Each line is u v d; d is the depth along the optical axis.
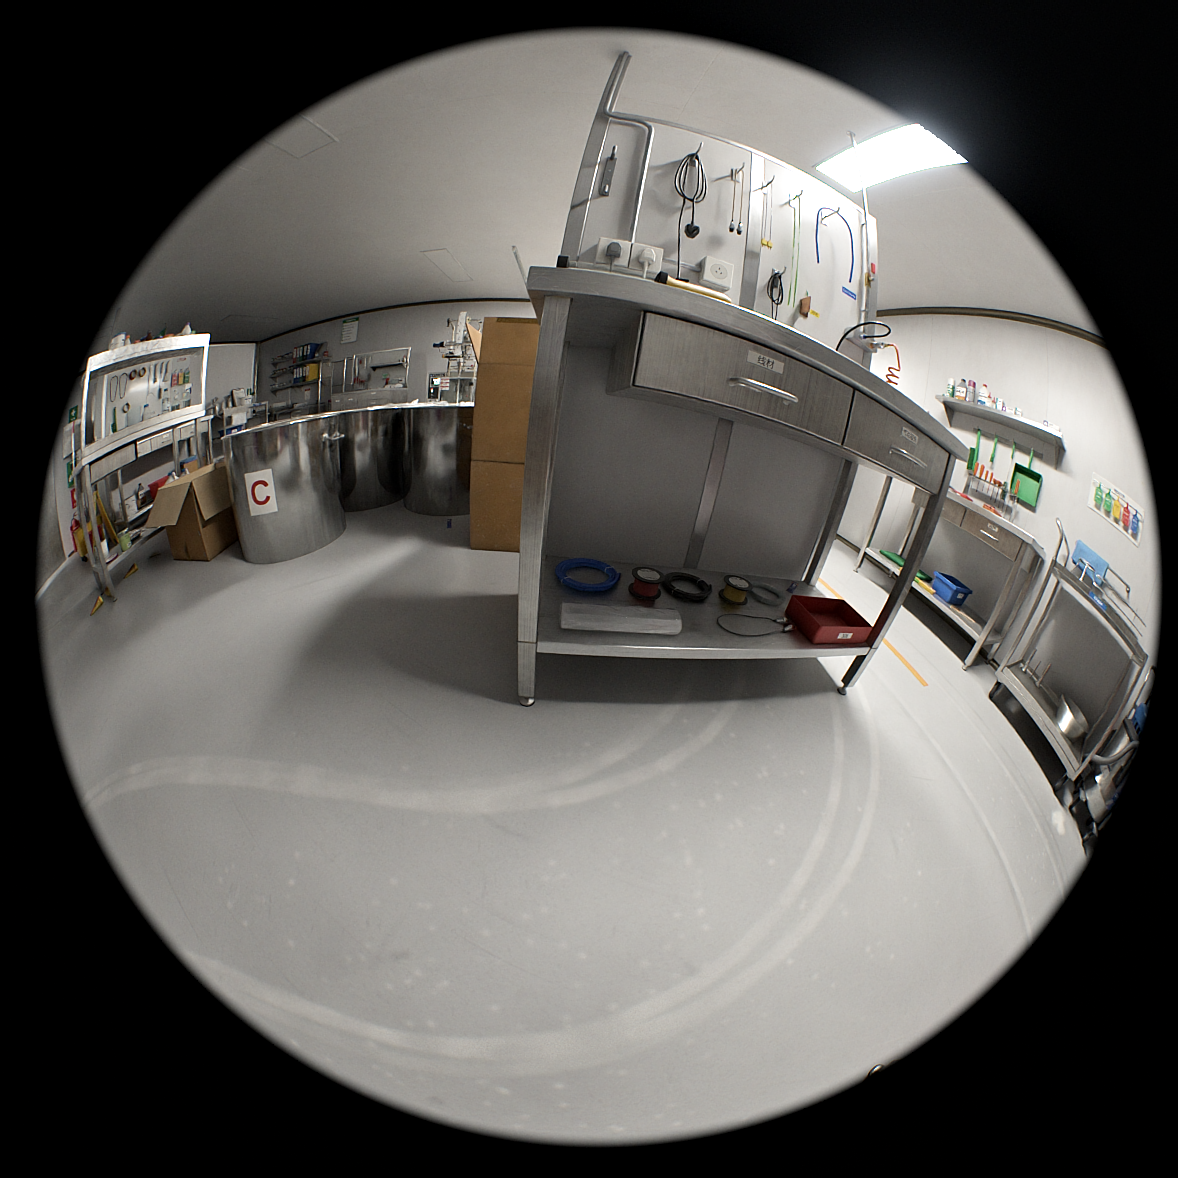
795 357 0.429
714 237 0.590
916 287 1.046
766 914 0.364
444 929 0.307
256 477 0.888
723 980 0.259
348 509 1.680
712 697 0.868
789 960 0.268
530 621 0.644
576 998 0.239
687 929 0.355
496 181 1.076
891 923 0.260
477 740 0.657
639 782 0.626
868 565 2.250
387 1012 0.130
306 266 1.500
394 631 0.905
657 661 0.976
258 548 1.021
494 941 0.310
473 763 0.606
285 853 0.300
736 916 0.369
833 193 0.404
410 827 0.452
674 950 0.321
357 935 0.238
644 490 0.987
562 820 0.533
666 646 0.717
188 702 0.422
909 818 0.483
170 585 0.735
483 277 3.019
